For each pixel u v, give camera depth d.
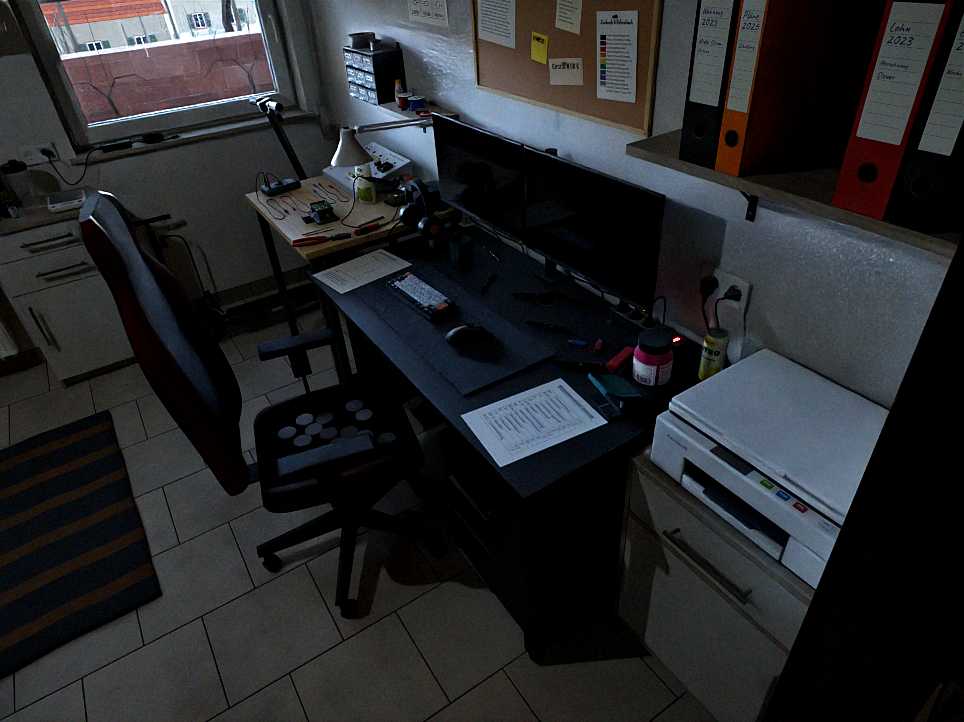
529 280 2.117
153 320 1.438
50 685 1.817
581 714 1.665
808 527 1.100
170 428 2.746
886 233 0.919
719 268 1.586
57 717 1.740
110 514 2.332
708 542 1.329
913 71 0.818
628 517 1.568
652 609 1.632
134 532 2.254
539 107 1.959
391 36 2.606
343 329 3.342
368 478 1.748
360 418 1.965
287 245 3.688
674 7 1.424
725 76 1.050
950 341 0.566
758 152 1.099
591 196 1.640
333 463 1.560
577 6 1.660
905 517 0.669
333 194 2.747
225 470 1.580
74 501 2.407
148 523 2.303
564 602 1.841
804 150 1.172
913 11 0.795
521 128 2.077
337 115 3.461
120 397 2.956
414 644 1.856
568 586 1.808
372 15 2.682
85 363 3.019
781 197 1.041
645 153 1.258
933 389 0.595
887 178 0.893
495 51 2.032
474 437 1.490
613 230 1.615
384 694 1.739
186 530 2.265
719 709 1.533
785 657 1.253
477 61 2.135
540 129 1.995
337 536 2.202
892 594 0.718
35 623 1.978
